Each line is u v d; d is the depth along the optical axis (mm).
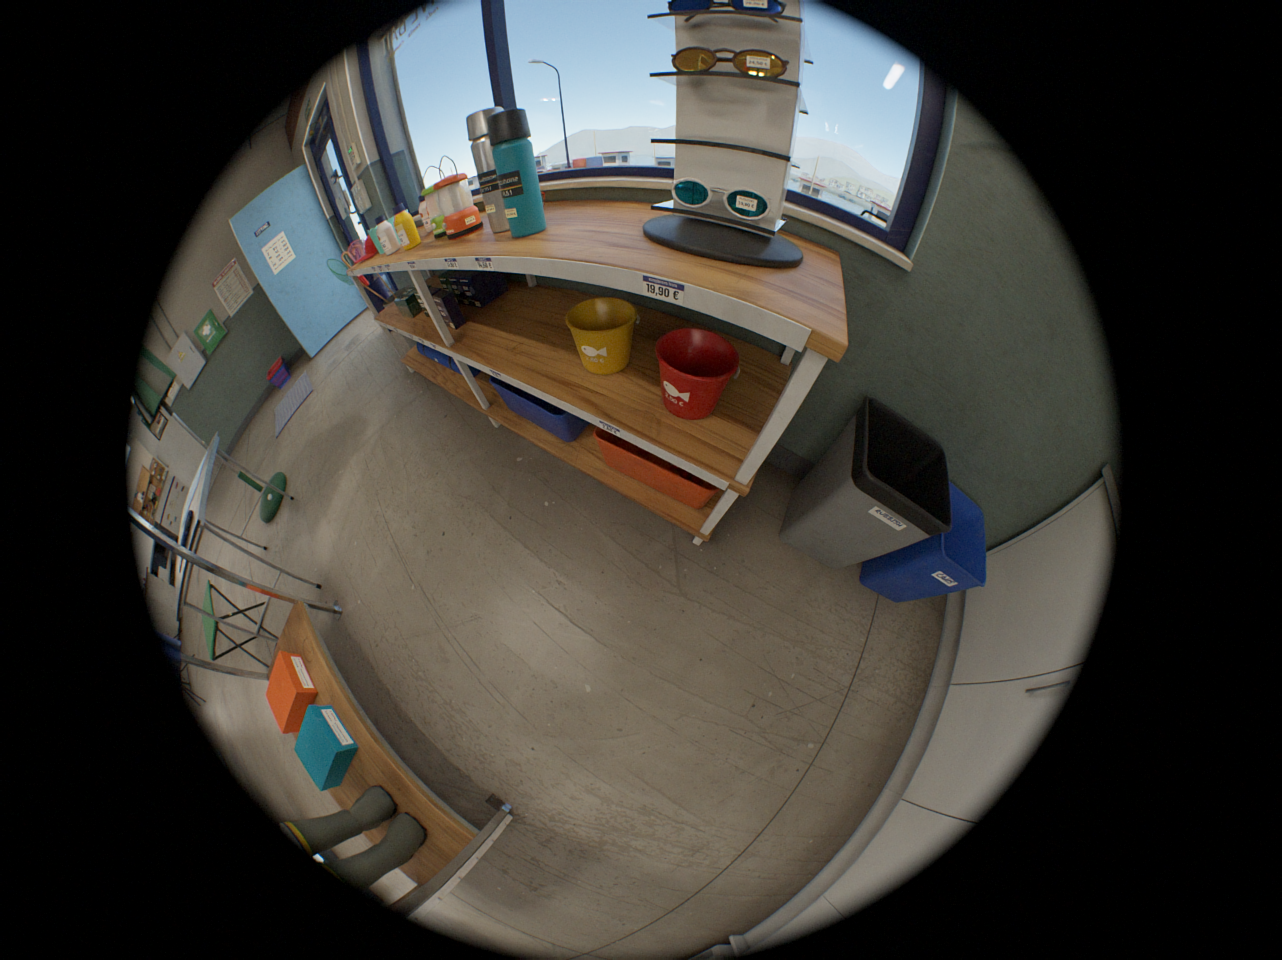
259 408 1677
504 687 654
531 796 460
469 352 727
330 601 733
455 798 411
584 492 976
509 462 1049
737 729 569
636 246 314
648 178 471
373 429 1198
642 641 730
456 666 676
